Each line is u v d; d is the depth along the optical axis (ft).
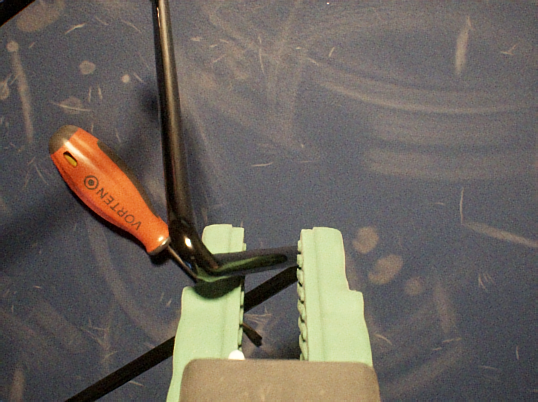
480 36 1.479
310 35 1.483
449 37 1.481
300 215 1.592
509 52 1.488
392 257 1.621
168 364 1.702
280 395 0.486
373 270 1.630
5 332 1.688
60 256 1.626
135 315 1.667
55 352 1.702
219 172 1.564
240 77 1.508
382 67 1.501
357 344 0.711
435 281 1.642
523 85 1.507
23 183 1.576
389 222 1.597
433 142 1.546
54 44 1.489
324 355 0.697
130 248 1.617
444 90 1.514
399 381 1.723
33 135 1.544
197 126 1.537
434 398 1.737
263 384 0.494
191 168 1.562
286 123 1.534
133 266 1.631
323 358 0.698
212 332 0.717
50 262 1.631
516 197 1.583
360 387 0.494
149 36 1.485
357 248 1.615
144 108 1.528
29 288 1.653
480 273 1.638
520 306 1.662
